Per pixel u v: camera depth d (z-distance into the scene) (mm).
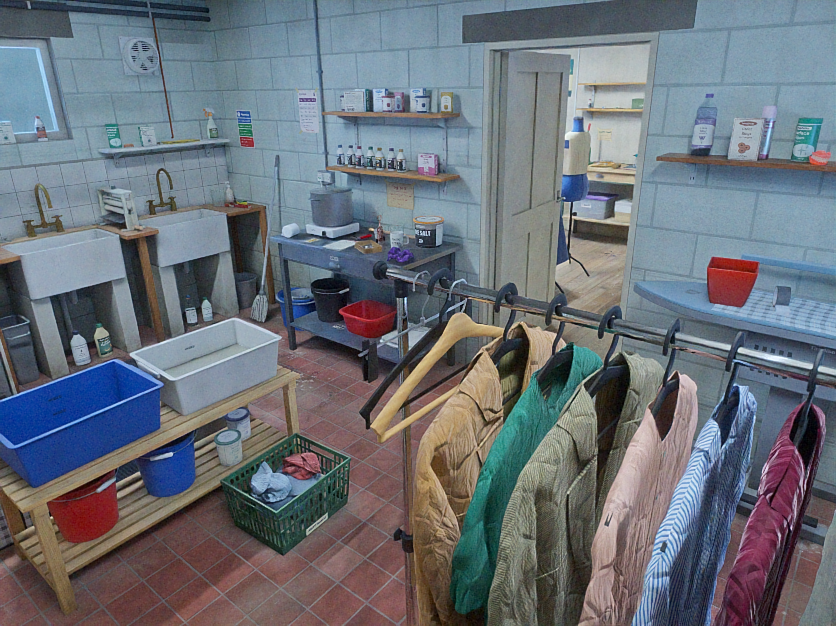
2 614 2156
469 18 3212
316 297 4121
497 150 3481
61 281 3766
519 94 3487
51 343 3833
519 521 746
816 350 2266
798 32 2337
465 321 1049
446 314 3968
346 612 2140
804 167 2288
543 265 4293
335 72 3952
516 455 869
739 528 2506
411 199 3854
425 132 3631
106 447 2196
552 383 990
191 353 2791
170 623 2109
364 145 3983
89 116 4123
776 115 2463
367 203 4127
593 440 850
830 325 2246
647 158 2843
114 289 4083
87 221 4251
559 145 4060
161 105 4472
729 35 2486
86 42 4009
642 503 805
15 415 2241
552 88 3825
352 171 3845
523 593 789
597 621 716
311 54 4045
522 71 3434
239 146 4869
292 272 4921
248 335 2882
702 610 1075
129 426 2248
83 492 2207
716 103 2590
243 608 2164
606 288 5421
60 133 4059
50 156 3984
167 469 2485
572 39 2900
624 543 760
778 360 720
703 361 2965
